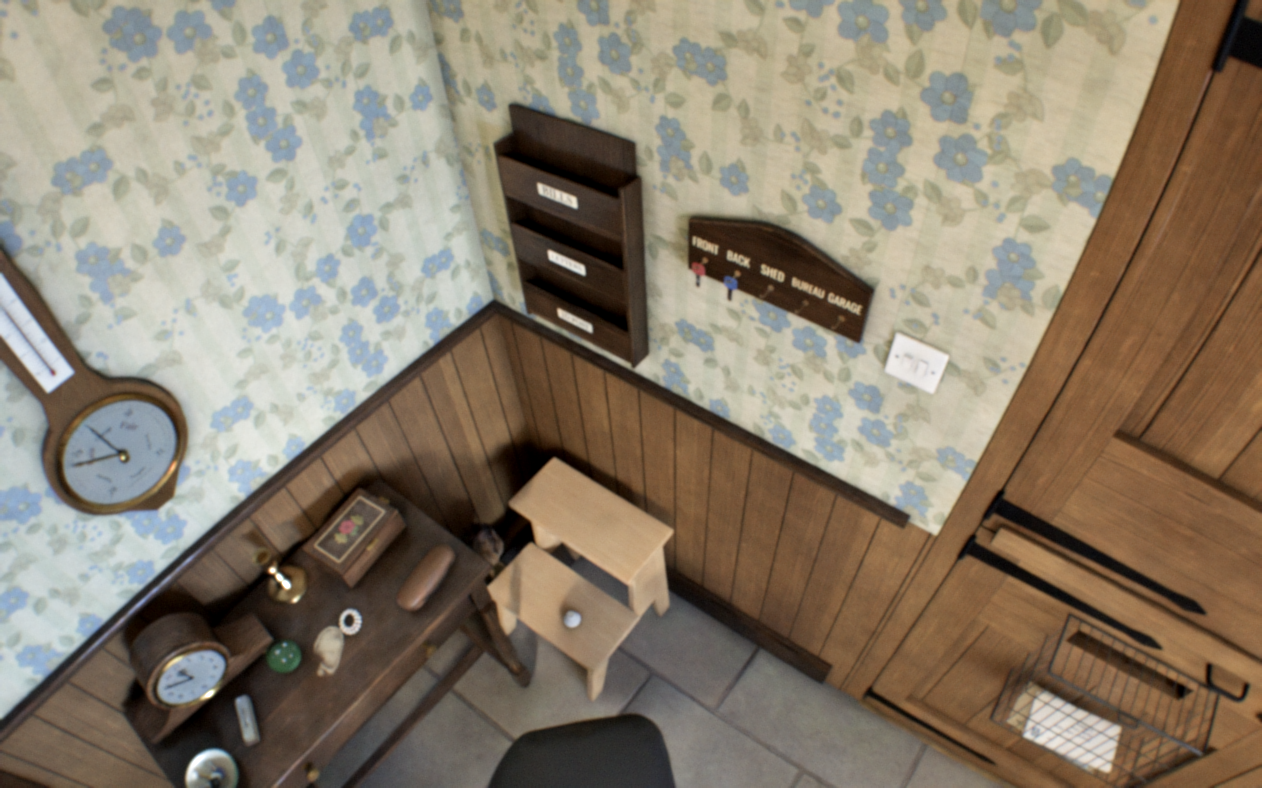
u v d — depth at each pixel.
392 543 1.484
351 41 1.084
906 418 1.130
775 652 2.021
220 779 1.120
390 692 1.380
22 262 0.799
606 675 2.017
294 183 1.126
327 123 1.124
